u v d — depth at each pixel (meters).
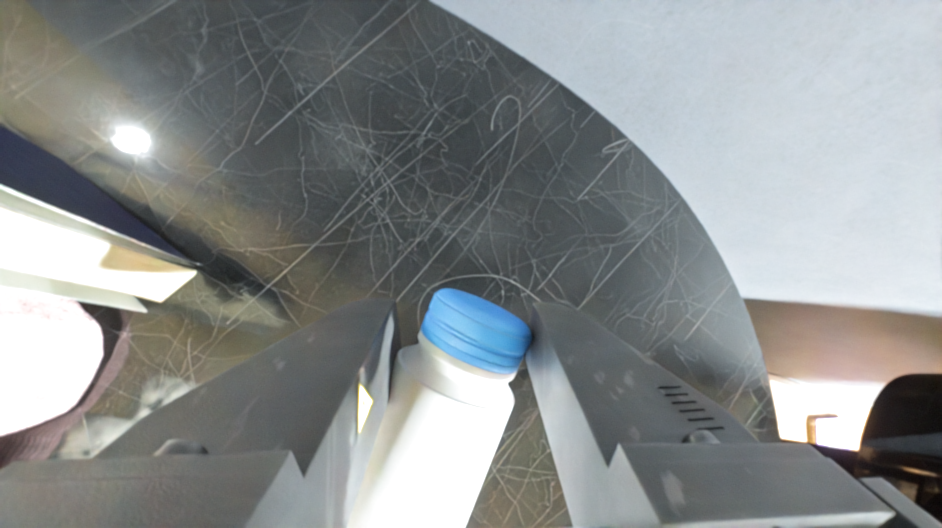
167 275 0.202
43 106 0.206
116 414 0.206
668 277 0.301
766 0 0.240
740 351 0.315
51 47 0.208
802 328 0.858
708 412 0.067
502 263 0.267
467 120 0.266
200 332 0.218
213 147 0.225
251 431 0.054
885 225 0.431
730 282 0.316
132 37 0.218
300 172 0.237
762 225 0.490
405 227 0.251
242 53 0.232
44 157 0.186
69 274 0.158
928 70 0.258
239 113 0.230
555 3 0.274
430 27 0.263
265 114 0.233
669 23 0.269
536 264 0.273
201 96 0.225
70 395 0.197
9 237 0.130
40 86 0.206
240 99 0.230
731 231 0.523
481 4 0.288
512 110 0.275
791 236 0.499
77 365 0.196
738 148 0.369
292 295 0.231
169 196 0.218
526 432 0.264
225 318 0.222
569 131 0.286
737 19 0.255
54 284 0.165
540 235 0.275
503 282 0.266
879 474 0.730
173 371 0.214
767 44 0.267
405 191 0.252
